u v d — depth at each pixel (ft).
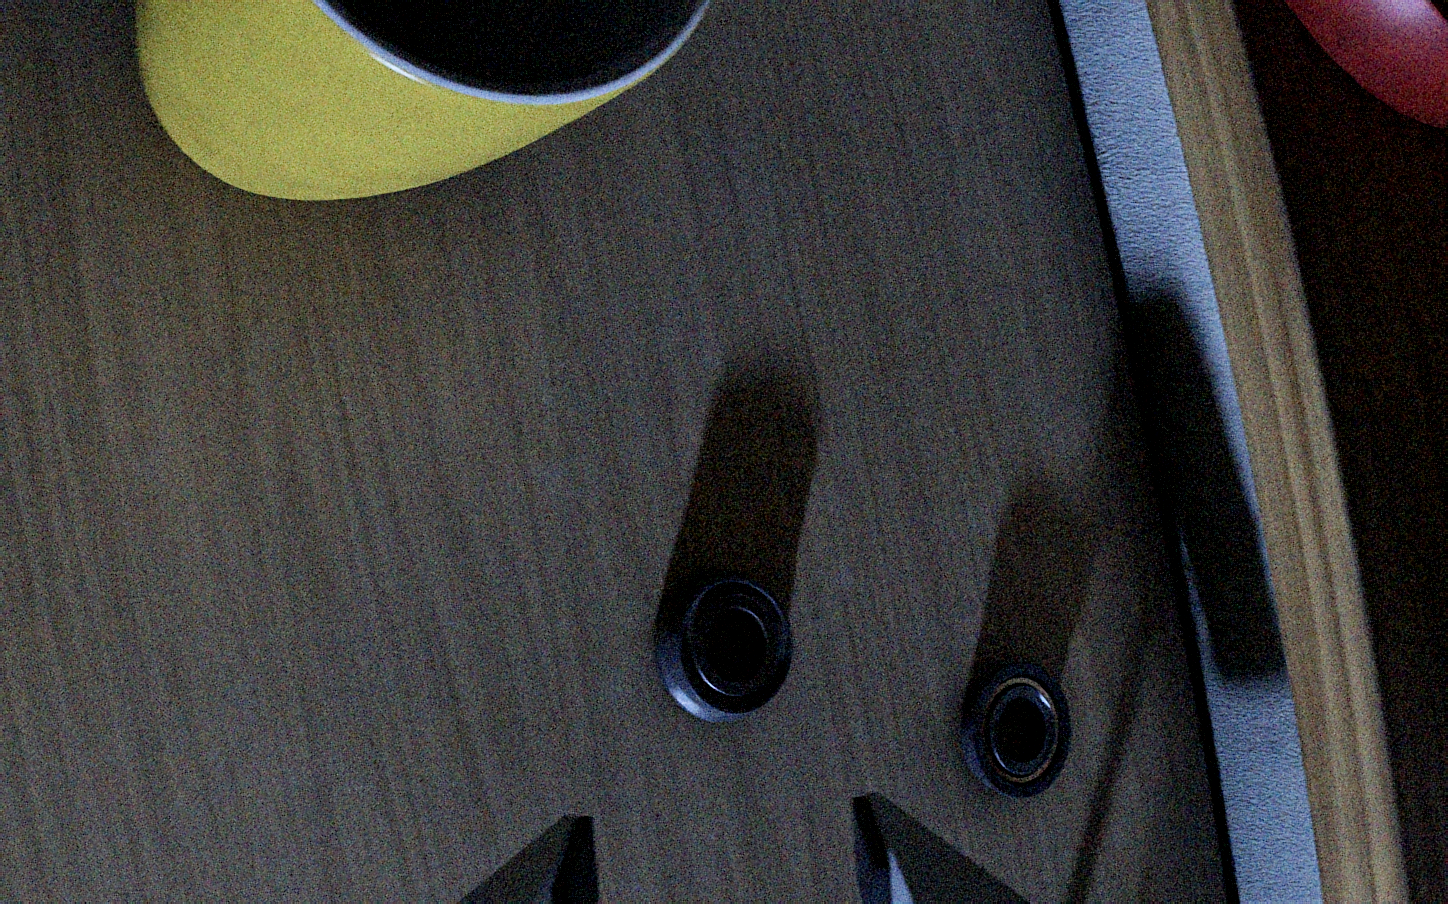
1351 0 0.834
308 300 1.126
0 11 1.032
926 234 1.427
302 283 1.125
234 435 1.087
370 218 1.158
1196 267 1.490
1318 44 0.874
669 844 1.219
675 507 1.259
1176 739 1.515
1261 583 1.481
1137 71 1.507
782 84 1.365
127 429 1.049
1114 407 1.523
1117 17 1.515
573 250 1.241
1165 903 1.484
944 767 1.364
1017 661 1.420
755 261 1.327
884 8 1.437
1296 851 1.484
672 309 1.280
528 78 1.037
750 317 1.318
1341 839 0.856
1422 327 0.891
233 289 1.098
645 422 1.255
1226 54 0.844
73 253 1.043
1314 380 0.834
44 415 1.021
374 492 1.134
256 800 1.062
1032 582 1.440
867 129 1.407
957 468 1.411
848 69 1.405
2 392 1.008
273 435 1.101
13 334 1.016
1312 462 0.842
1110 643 1.482
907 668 1.356
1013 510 1.439
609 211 1.262
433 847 1.123
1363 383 0.852
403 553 1.140
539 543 1.196
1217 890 1.523
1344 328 0.849
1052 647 1.444
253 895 1.052
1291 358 0.843
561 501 1.209
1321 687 0.856
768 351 1.323
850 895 1.298
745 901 1.247
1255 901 1.533
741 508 1.290
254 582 1.081
